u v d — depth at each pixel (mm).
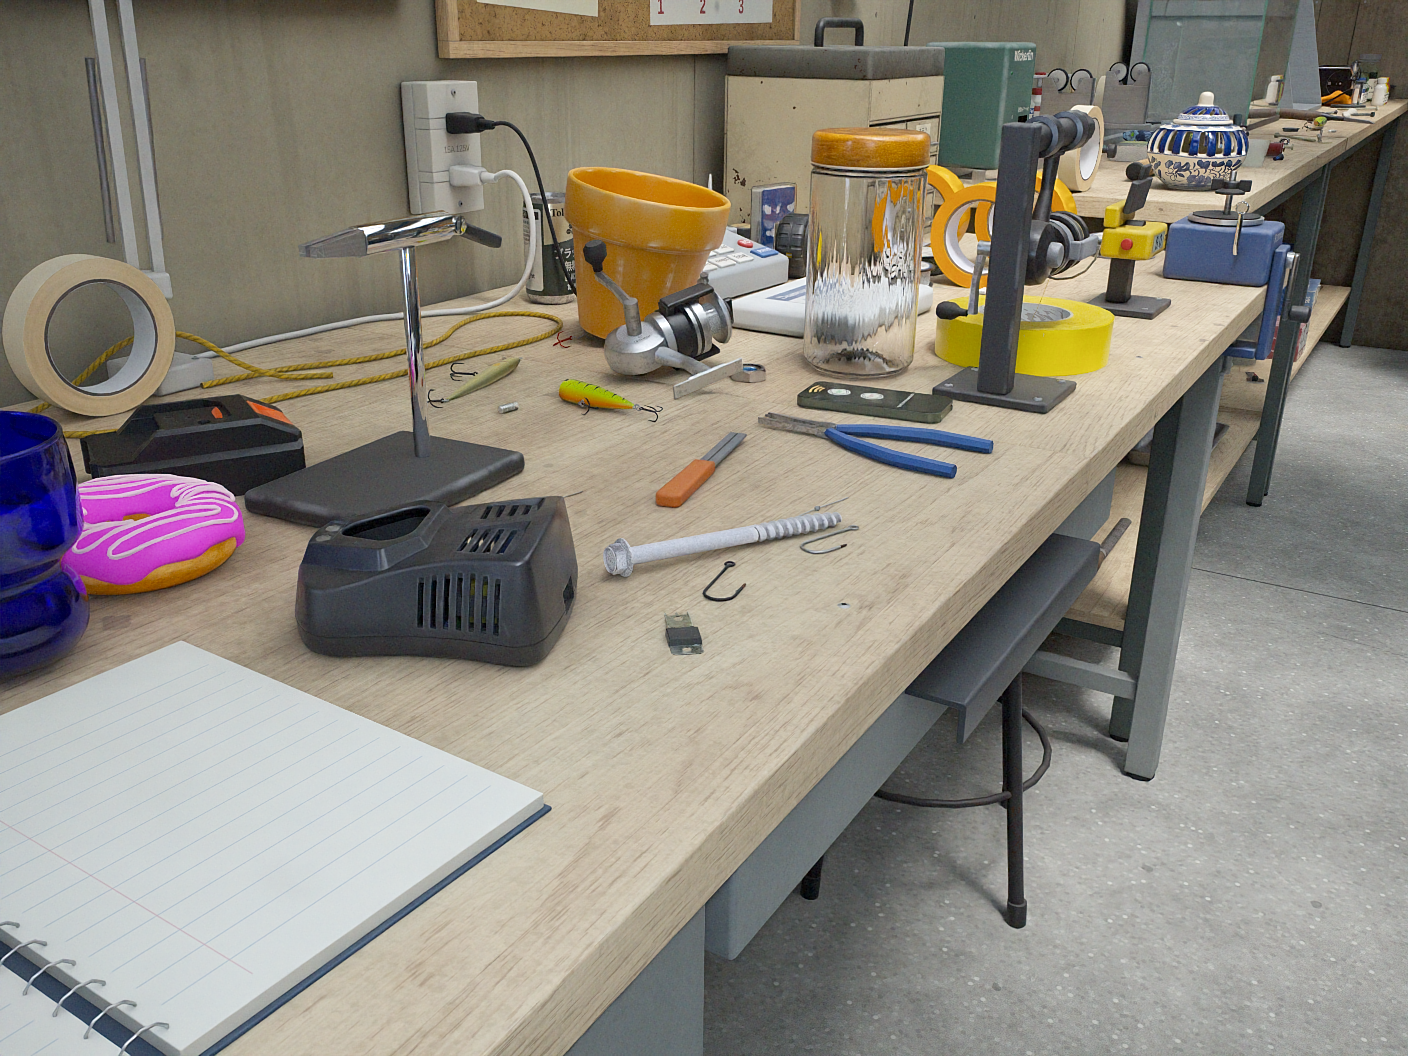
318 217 1128
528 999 366
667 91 1558
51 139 909
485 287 1339
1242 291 1379
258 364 1034
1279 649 2211
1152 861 1642
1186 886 1595
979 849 1659
